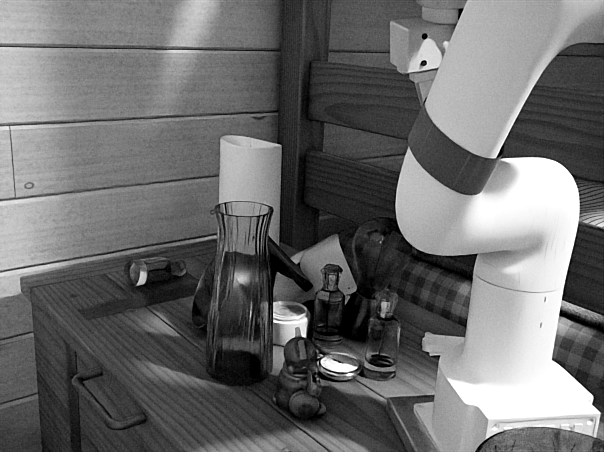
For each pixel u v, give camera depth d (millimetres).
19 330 1138
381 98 1124
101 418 723
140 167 1200
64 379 988
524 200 544
